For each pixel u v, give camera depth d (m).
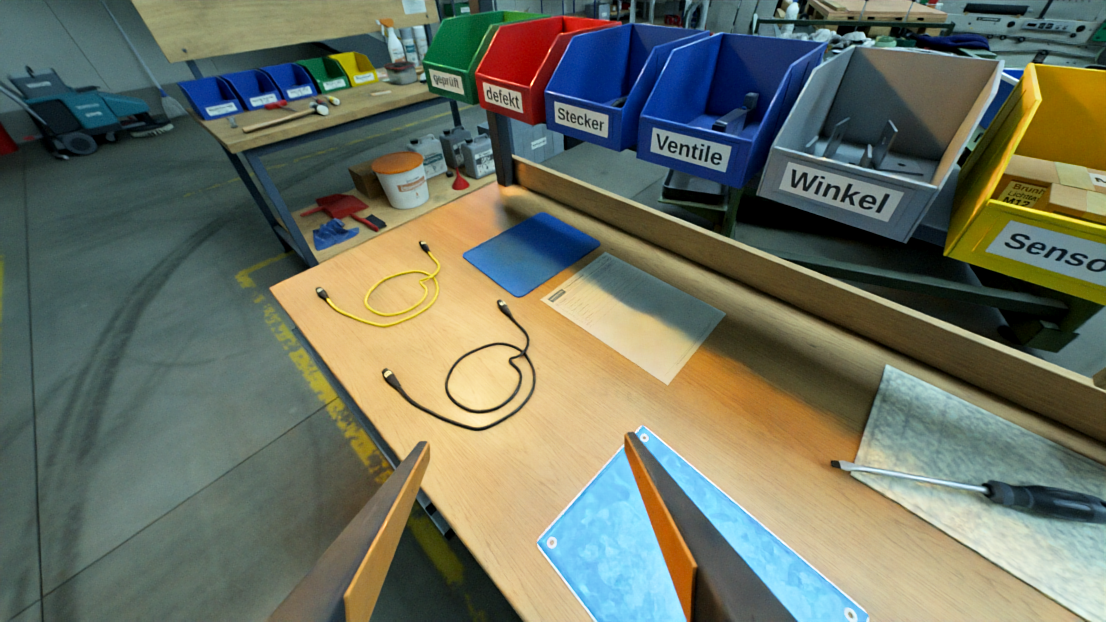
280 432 1.503
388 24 2.274
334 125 1.805
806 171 0.410
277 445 1.464
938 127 0.492
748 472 0.522
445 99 2.164
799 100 0.421
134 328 1.941
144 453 1.451
